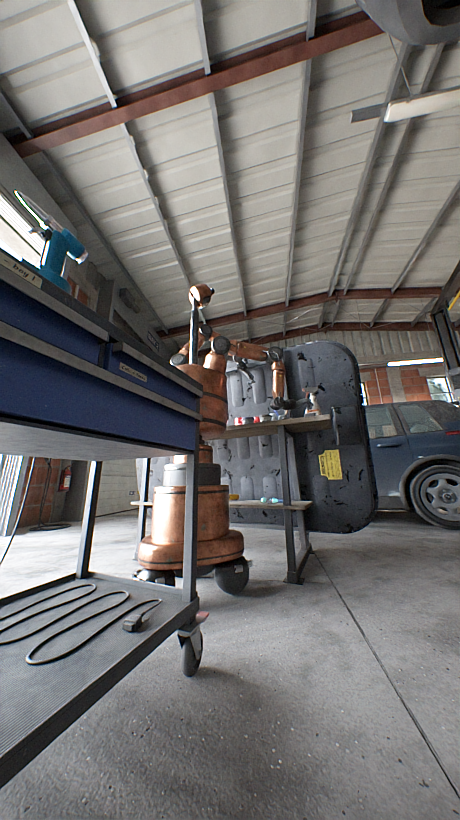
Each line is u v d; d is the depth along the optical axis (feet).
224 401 4.437
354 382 5.287
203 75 8.832
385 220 14.713
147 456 2.666
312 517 5.515
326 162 11.863
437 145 11.355
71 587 2.548
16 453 2.242
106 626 1.825
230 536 3.728
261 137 10.739
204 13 7.760
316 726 1.689
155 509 3.770
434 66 8.982
